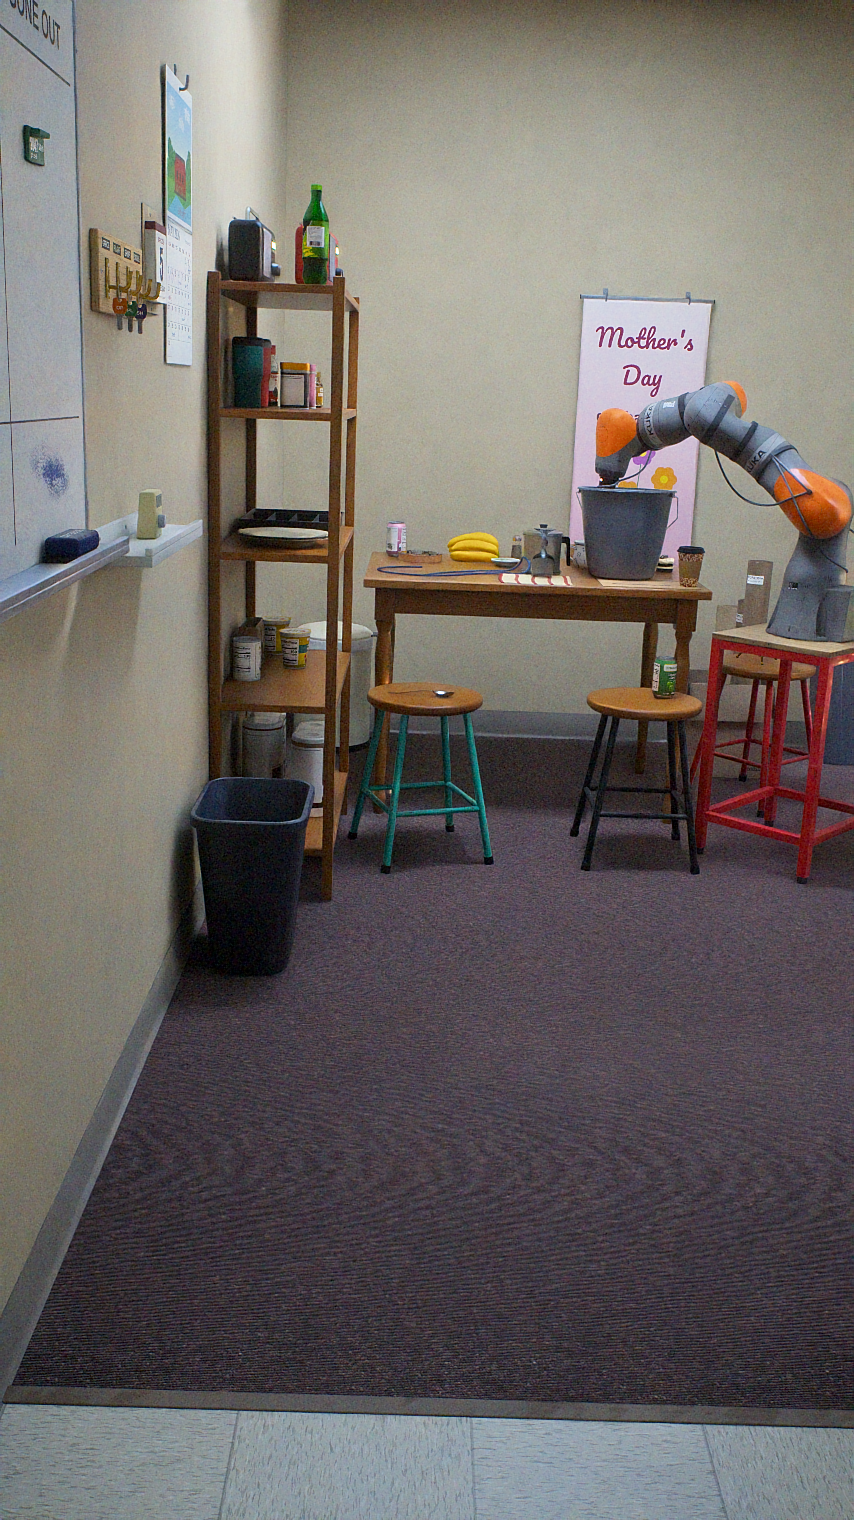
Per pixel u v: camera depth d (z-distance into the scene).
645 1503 1.693
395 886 3.753
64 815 2.075
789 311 5.038
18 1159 1.890
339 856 3.974
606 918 3.583
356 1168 2.393
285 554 3.398
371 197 4.933
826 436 5.153
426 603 4.214
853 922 3.623
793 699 5.412
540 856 4.042
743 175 4.919
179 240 2.819
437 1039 2.879
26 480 1.769
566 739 5.424
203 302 3.195
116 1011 2.505
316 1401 1.837
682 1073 2.775
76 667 2.116
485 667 5.374
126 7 2.295
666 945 3.422
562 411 5.126
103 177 2.176
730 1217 2.293
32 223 1.754
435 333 5.053
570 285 5.012
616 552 4.249
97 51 2.109
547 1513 1.672
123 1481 1.695
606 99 4.853
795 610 3.899
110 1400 1.824
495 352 5.071
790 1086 2.740
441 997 3.079
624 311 5.001
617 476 4.292
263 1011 2.976
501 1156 2.448
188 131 2.870
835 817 4.539
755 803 4.661
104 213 2.192
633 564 4.260
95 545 1.946
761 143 4.892
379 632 4.238
